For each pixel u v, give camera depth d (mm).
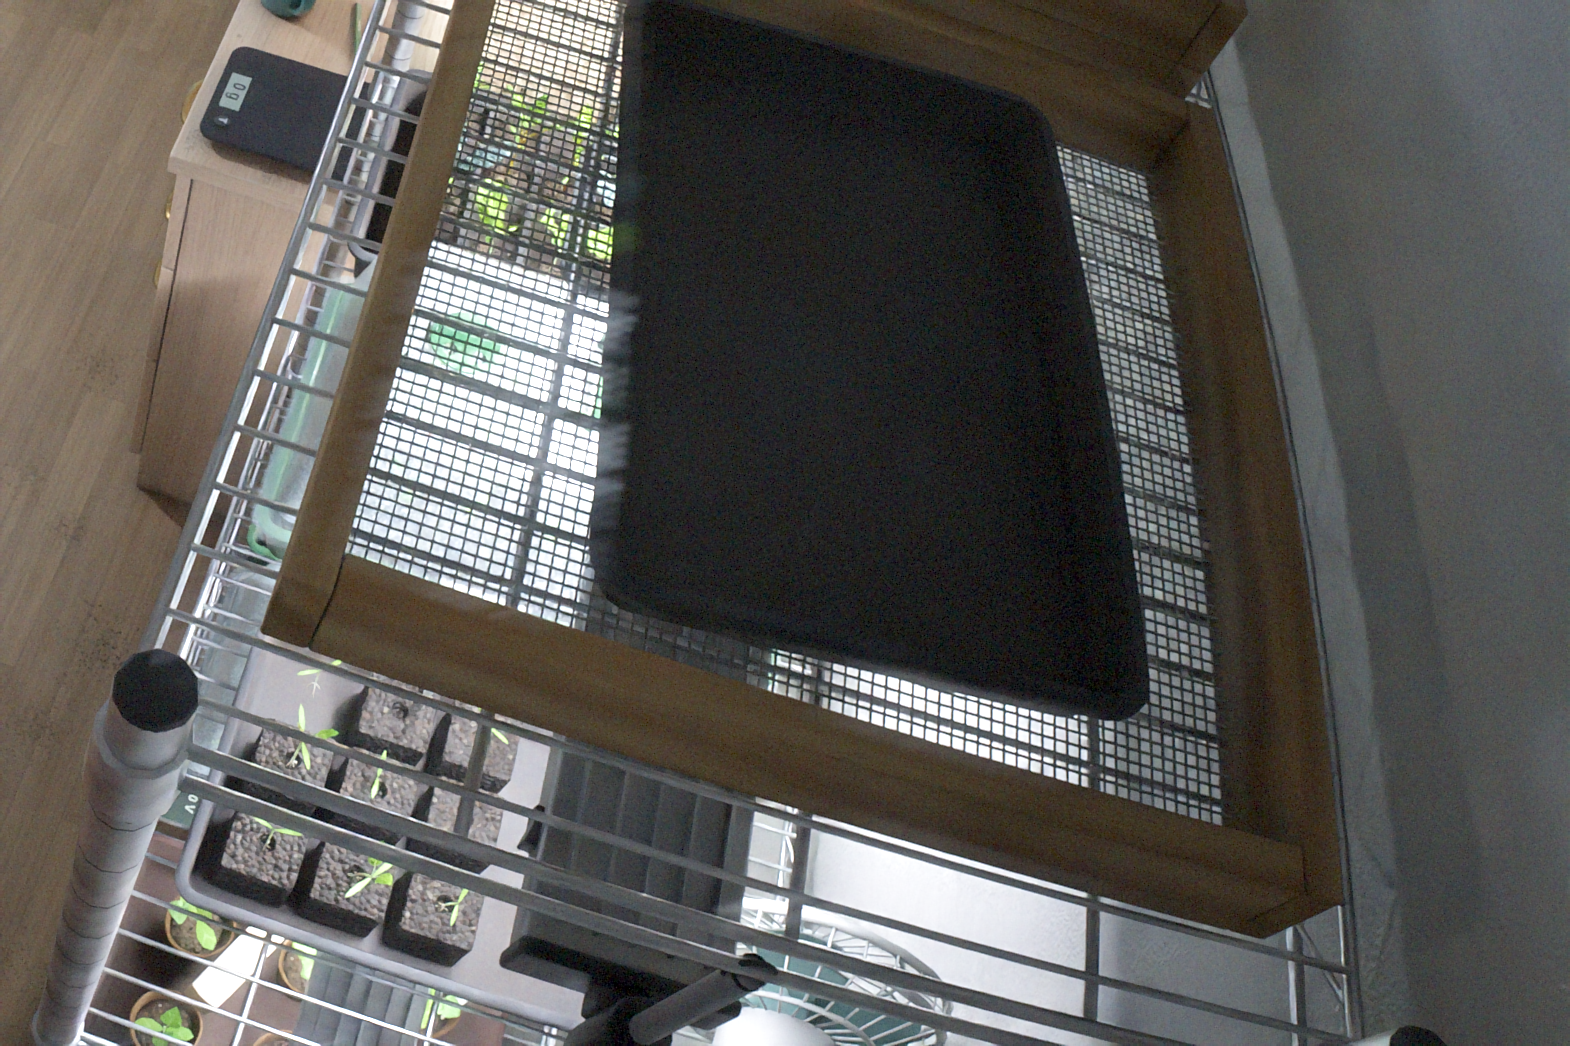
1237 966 471
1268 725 411
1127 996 533
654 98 616
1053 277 540
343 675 449
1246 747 419
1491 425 432
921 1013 405
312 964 1176
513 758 872
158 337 1981
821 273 557
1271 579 437
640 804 575
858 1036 659
